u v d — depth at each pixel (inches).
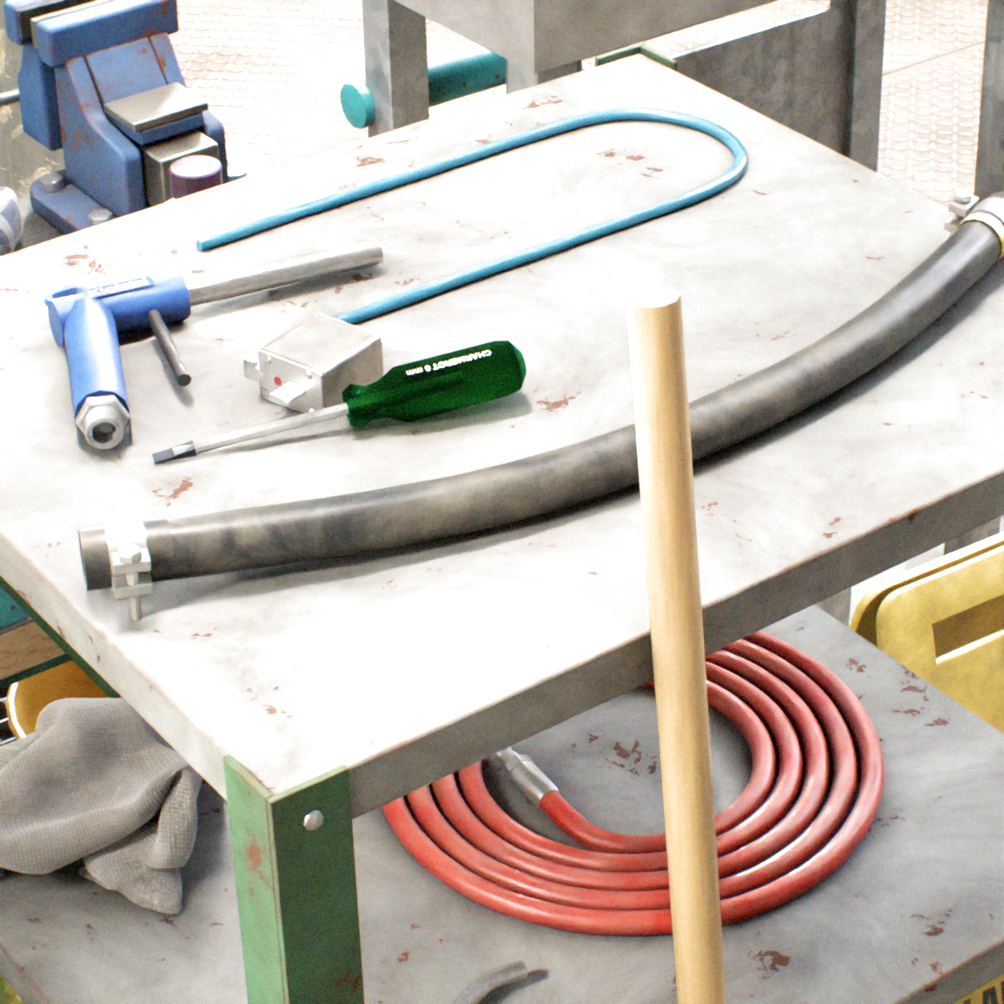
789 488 51.87
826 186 63.22
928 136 172.43
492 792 65.51
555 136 65.85
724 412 52.45
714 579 49.26
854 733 66.62
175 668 47.19
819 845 62.99
